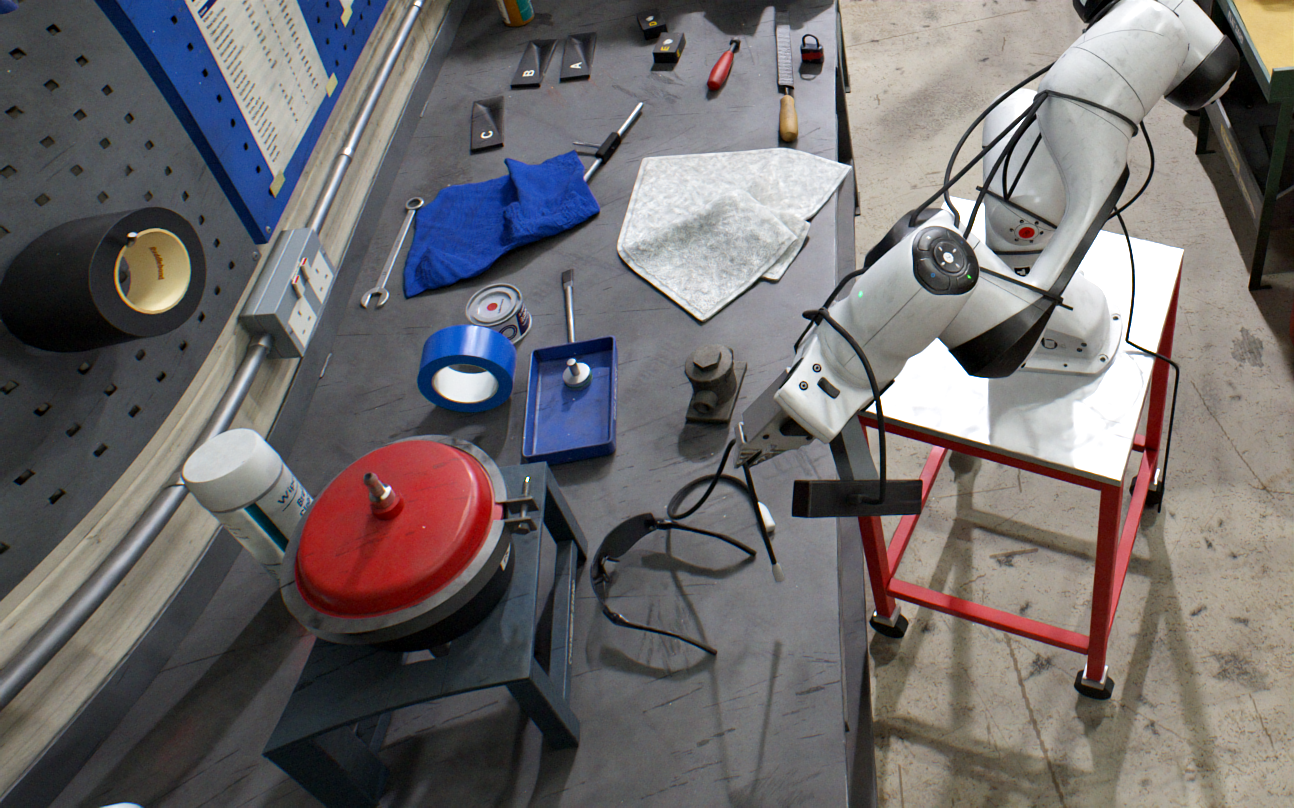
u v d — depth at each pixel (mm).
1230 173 3047
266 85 1303
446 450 997
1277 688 1949
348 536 915
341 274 1480
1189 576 2128
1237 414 2428
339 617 884
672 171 1721
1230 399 2459
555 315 1494
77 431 995
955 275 953
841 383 971
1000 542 2178
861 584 1920
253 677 1097
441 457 989
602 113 1836
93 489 1010
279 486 1068
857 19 3600
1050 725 1892
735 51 1980
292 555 926
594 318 1492
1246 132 2868
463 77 1903
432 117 1815
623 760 1036
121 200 1039
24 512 964
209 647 1122
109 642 1075
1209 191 2988
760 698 1097
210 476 1016
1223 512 2239
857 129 3162
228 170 1205
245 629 1132
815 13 2081
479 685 934
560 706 1011
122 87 1051
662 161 1739
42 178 967
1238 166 2702
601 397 1386
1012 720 1898
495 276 1545
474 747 1040
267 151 1292
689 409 1370
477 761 1030
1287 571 2137
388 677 937
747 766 1039
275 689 1087
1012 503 2247
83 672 1060
